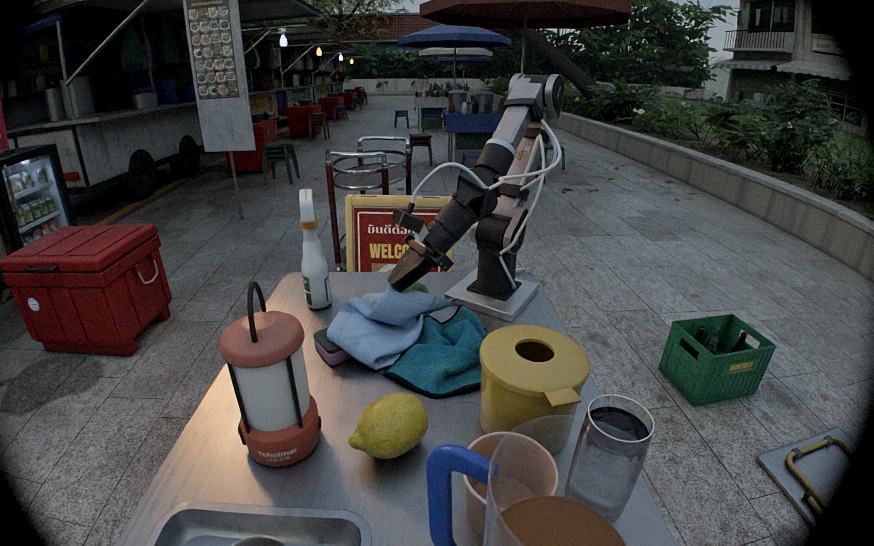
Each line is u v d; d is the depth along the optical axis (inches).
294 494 17.66
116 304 68.47
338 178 93.40
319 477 18.53
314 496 17.61
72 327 69.12
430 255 26.48
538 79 29.52
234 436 20.59
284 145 188.33
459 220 26.88
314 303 31.76
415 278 27.19
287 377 17.51
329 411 22.38
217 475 18.36
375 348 25.51
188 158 207.03
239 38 121.37
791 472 47.50
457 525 16.43
